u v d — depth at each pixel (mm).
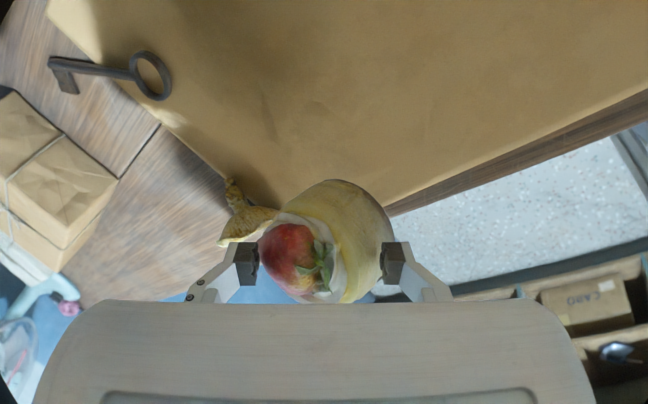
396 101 197
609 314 1109
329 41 182
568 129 178
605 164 1030
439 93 186
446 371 105
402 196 247
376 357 109
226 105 233
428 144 211
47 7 208
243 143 254
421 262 1657
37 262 427
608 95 158
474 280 1646
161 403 95
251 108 229
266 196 291
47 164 285
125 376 99
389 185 243
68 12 208
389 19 166
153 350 107
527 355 108
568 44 148
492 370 104
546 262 1423
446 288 144
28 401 679
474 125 194
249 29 189
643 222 1131
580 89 161
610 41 140
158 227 385
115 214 395
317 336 115
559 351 109
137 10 196
